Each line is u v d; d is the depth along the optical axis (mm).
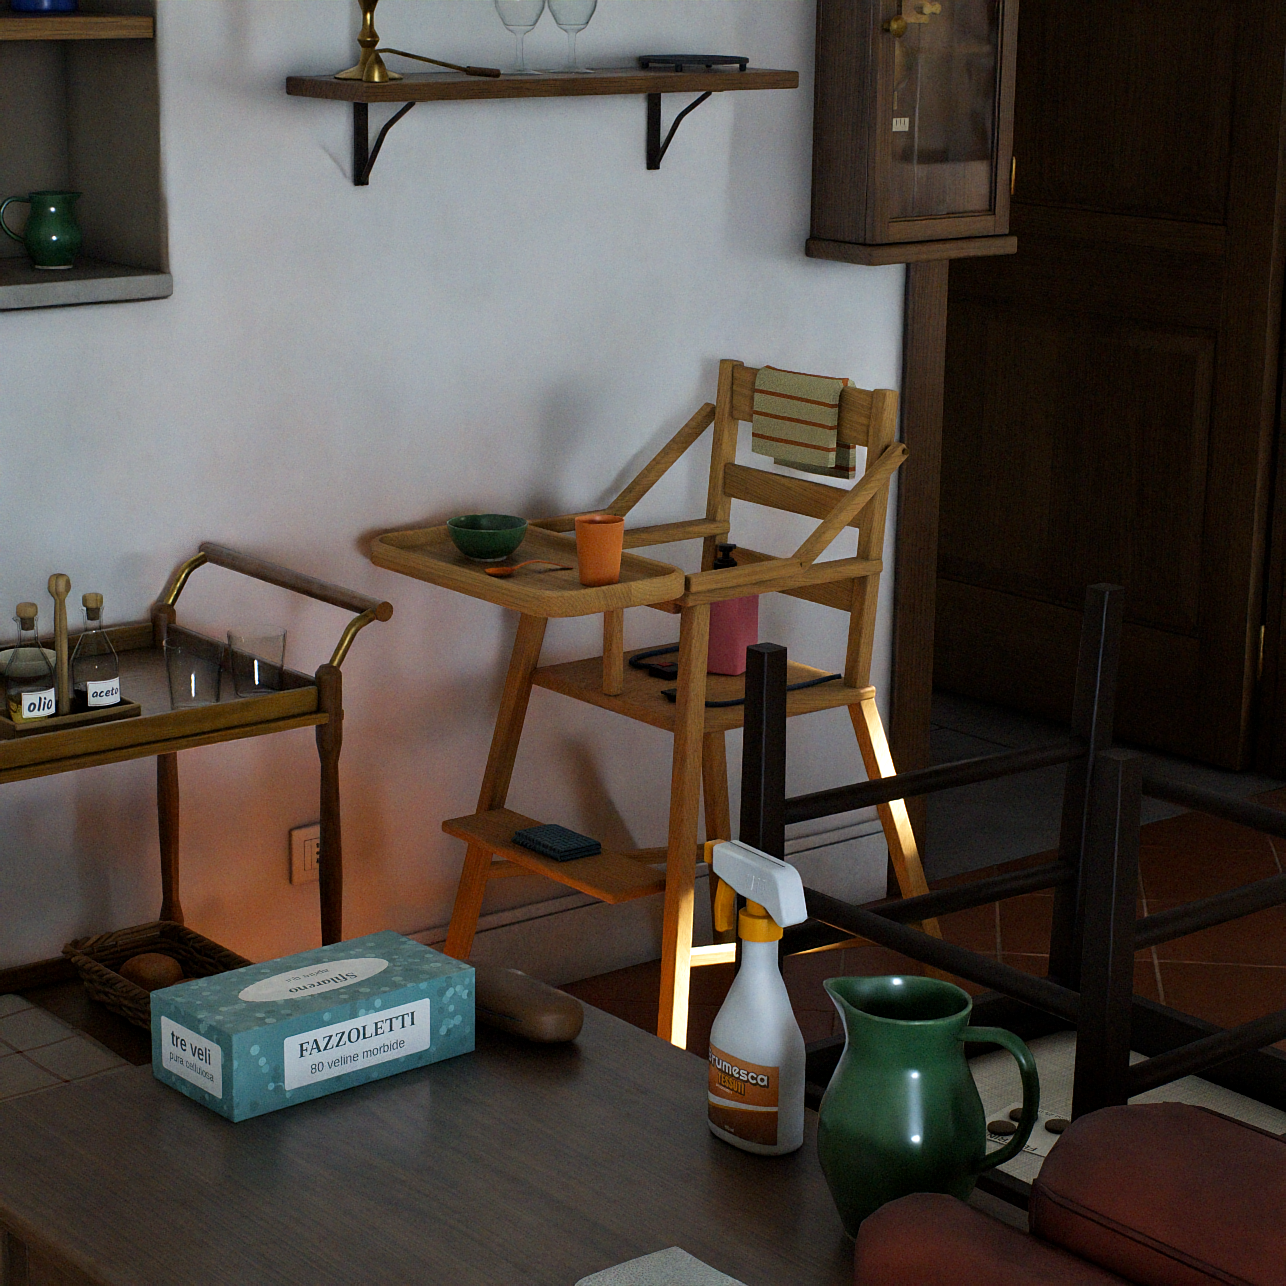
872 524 4064
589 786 4493
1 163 3947
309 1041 2242
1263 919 4865
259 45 3865
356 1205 2073
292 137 3926
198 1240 2015
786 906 2116
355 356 4061
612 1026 2414
